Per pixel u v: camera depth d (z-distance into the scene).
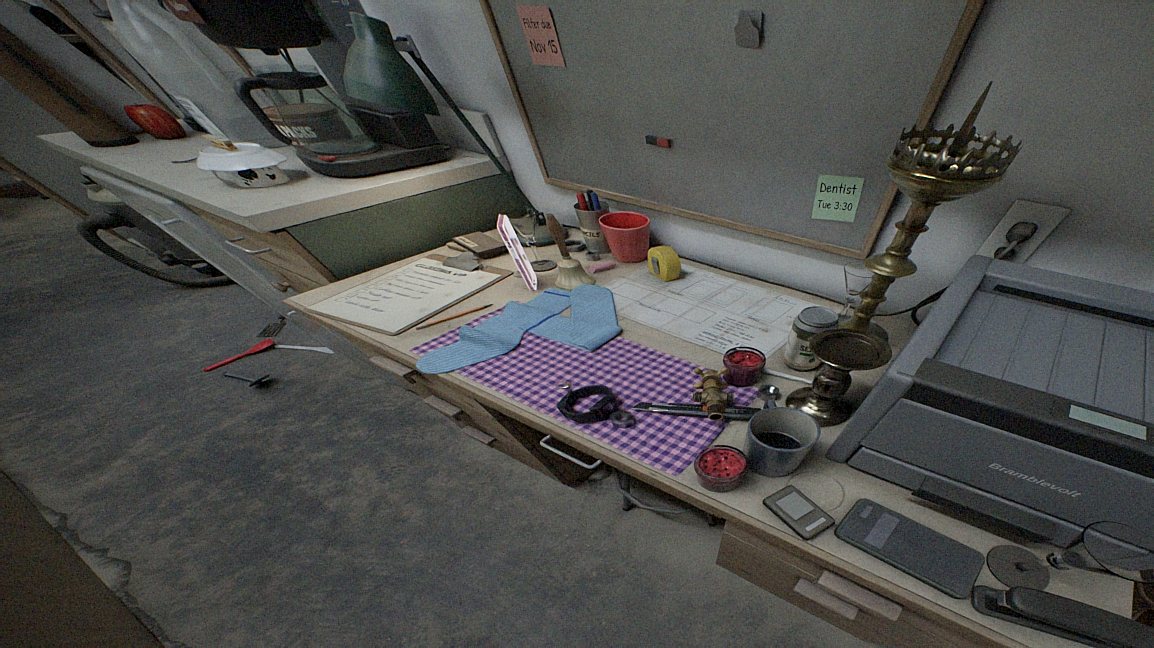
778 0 0.468
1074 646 0.377
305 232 0.713
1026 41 0.411
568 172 0.839
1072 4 0.380
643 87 0.623
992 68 0.438
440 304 0.725
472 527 1.171
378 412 1.463
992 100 0.459
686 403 0.577
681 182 0.731
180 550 1.099
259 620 0.988
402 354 0.635
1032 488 0.377
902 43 0.449
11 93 1.581
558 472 1.111
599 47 0.605
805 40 0.486
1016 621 0.384
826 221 0.662
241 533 1.137
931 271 0.657
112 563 1.070
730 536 0.646
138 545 1.105
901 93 0.484
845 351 0.464
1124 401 0.362
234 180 0.720
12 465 1.265
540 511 1.212
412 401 1.505
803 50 0.494
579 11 0.577
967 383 0.331
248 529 1.146
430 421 1.441
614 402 0.545
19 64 0.735
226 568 1.070
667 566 1.110
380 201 0.770
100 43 1.361
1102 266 0.540
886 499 0.480
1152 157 0.437
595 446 0.521
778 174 0.635
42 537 1.065
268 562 1.084
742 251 0.806
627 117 0.676
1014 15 0.401
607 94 0.659
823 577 0.506
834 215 0.646
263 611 1.002
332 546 1.119
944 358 0.397
